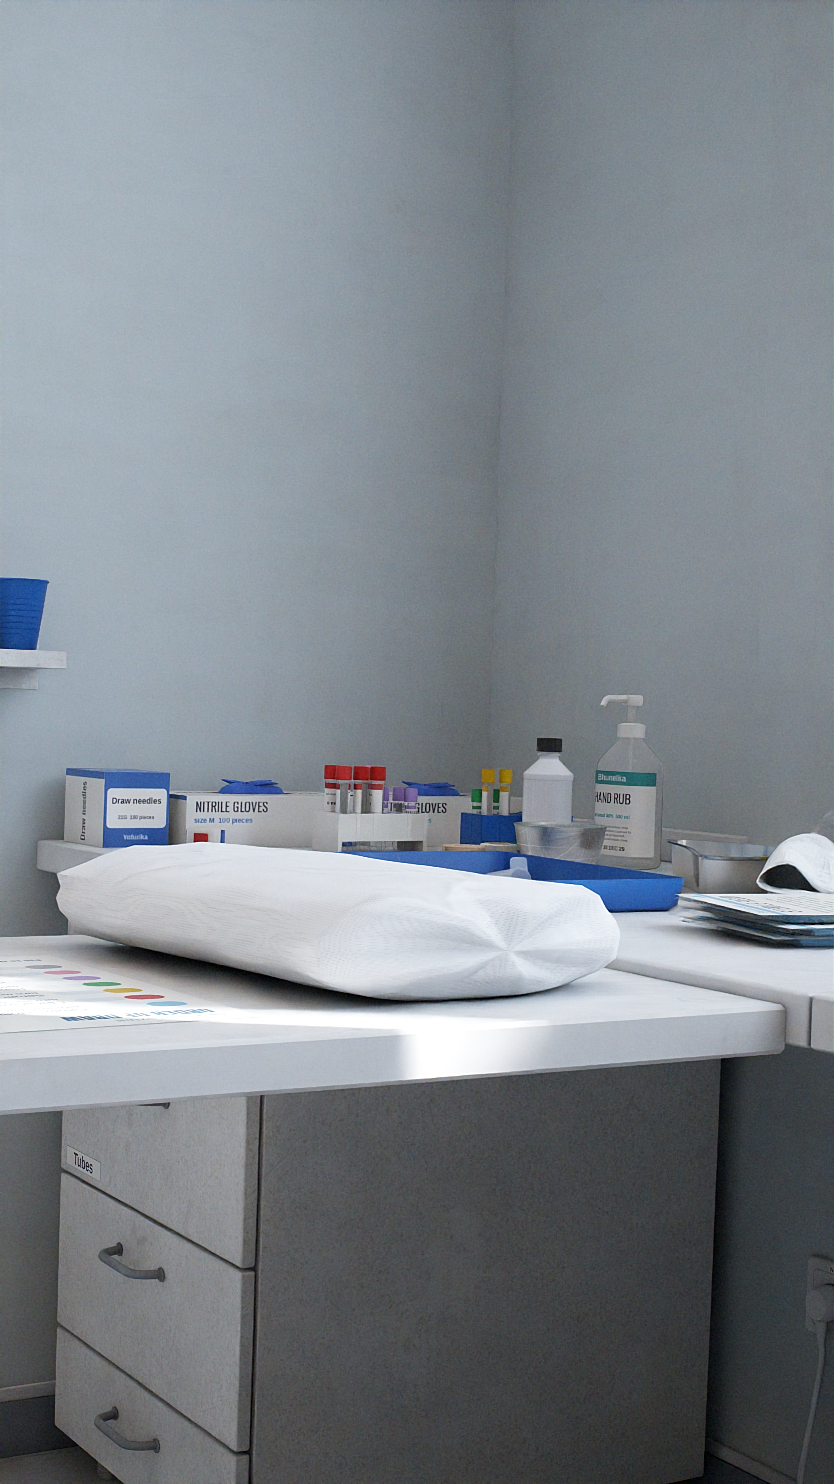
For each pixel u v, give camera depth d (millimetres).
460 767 2765
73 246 2449
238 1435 1998
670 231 2474
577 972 1340
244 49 2561
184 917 1340
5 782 2426
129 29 2478
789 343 2270
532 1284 2178
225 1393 2017
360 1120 2059
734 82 2376
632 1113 2242
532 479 2714
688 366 2440
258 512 2592
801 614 2245
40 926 2454
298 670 2629
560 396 2663
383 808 2402
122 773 2358
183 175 2522
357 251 2656
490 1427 2155
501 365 2780
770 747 2284
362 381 2666
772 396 2293
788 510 2266
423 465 2719
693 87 2441
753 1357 2301
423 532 2722
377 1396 2079
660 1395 2276
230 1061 1107
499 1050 1200
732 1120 2342
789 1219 2256
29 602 2352
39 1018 1153
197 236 2535
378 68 2664
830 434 2211
